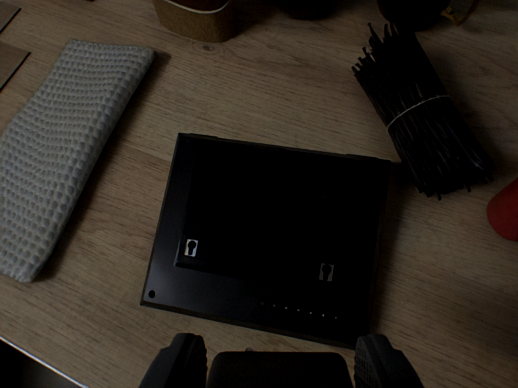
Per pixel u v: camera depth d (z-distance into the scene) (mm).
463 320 352
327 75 467
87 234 417
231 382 82
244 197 361
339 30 492
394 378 126
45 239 399
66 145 432
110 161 449
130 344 370
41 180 424
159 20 518
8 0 569
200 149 375
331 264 351
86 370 365
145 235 411
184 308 360
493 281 362
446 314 355
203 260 354
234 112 459
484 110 430
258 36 500
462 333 348
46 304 392
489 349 341
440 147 350
